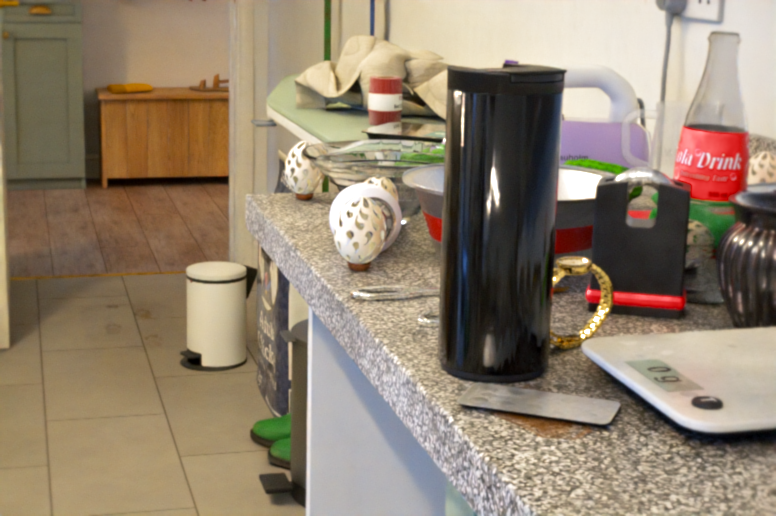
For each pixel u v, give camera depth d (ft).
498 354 2.730
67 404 11.345
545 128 2.652
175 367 12.417
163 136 21.337
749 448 2.426
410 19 9.859
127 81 22.003
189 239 17.780
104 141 21.104
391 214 3.848
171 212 19.523
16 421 10.908
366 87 7.209
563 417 2.525
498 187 2.653
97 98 21.938
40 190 20.976
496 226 2.671
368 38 7.298
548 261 2.740
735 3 5.381
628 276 3.281
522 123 2.625
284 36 14.539
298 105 7.591
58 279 15.512
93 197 20.512
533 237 2.692
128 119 21.130
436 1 9.233
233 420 11.078
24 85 20.534
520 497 2.191
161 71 22.111
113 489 9.610
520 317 2.721
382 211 3.827
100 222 18.707
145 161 21.352
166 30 21.980
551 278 2.769
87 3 21.552
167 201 20.342
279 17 14.779
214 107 21.445
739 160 3.320
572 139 5.445
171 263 16.428
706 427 2.385
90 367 12.347
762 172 4.650
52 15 20.406
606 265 3.288
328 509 5.008
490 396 2.633
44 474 9.842
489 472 2.327
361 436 4.975
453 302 2.752
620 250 3.272
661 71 6.032
